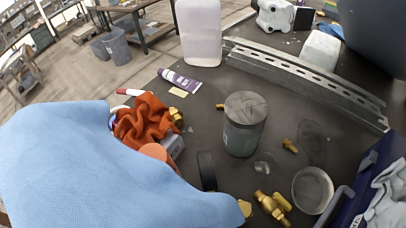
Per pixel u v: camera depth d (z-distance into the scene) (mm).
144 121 359
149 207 105
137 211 96
